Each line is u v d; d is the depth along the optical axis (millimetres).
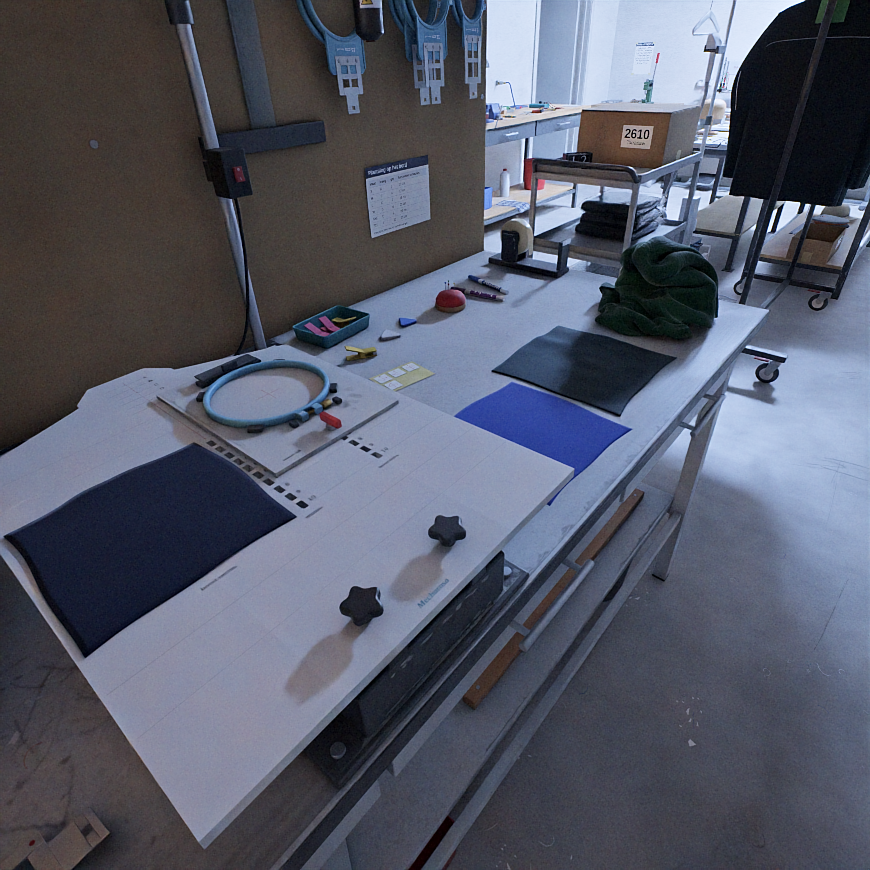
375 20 575
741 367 2746
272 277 1107
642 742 1284
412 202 1329
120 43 783
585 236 2972
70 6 728
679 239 3118
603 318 1128
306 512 567
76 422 724
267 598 478
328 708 396
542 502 573
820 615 1552
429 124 1283
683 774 1225
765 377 2592
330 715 396
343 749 453
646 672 1426
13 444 847
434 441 664
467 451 645
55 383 873
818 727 1299
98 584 495
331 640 442
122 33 781
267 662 428
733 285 3674
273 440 666
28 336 823
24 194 760
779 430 2293
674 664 1442
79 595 485
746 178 2401
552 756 1264
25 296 802
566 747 1279
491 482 598
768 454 2162
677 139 2659
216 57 885
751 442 2230
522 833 1142
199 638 447
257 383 784
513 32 4984
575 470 760
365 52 1088
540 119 4571
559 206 5658
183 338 1009
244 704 400
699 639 1501
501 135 4305
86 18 745
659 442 832
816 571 1680
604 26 6051
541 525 677
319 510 569
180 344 1009
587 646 1183
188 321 1005
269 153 1010
